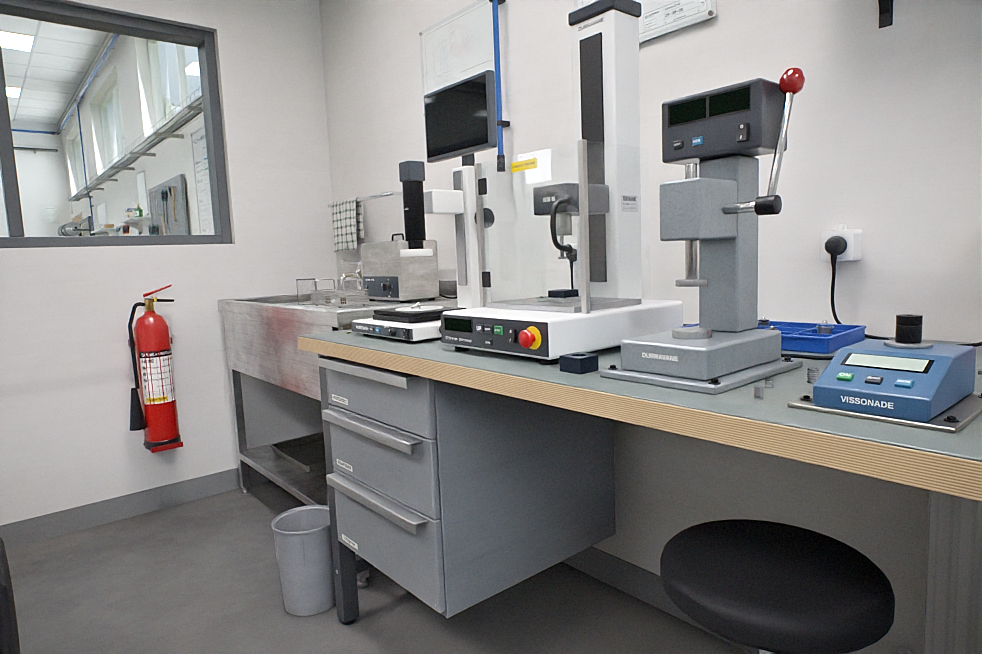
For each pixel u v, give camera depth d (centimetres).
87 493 253.3
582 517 164.7
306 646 169.6
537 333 109.1
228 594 198.1
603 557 195.4
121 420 259.6
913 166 121.7
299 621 181.6
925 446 59.3
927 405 65.1
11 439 236.2
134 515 264.4
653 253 170.1
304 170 303.9
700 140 96.2
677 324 132.5
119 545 236.7
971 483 56.0
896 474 60.6
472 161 168.1
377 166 277.1
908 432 63.8
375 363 139.1
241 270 287.4
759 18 141.6
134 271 259.3
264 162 291.2
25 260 235.6
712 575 92.2
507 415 145.0
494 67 205.3
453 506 136.3
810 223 137.7
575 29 136.2
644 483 180.7
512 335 113.6
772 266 145.2
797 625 80.8
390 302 225.1
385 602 189.8
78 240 249.4
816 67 133.4
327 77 304.7
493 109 154.7
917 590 128.9
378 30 264.9
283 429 305.0
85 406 251.0
